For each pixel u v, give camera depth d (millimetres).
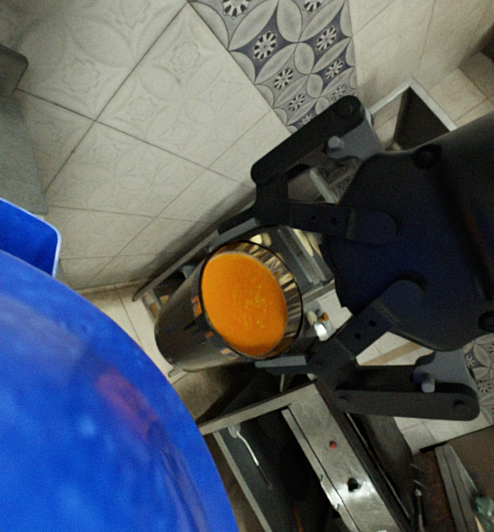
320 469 980
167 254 1535
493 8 955
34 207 284
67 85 471
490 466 1276
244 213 151
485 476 1285
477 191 68
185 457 56
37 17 360
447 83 1339
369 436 986
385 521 877
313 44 693
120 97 550
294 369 145
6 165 283
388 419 1281
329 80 873
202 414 1437
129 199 886
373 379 133
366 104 1165
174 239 1394
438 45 1014
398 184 99
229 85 677
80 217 830
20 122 333
